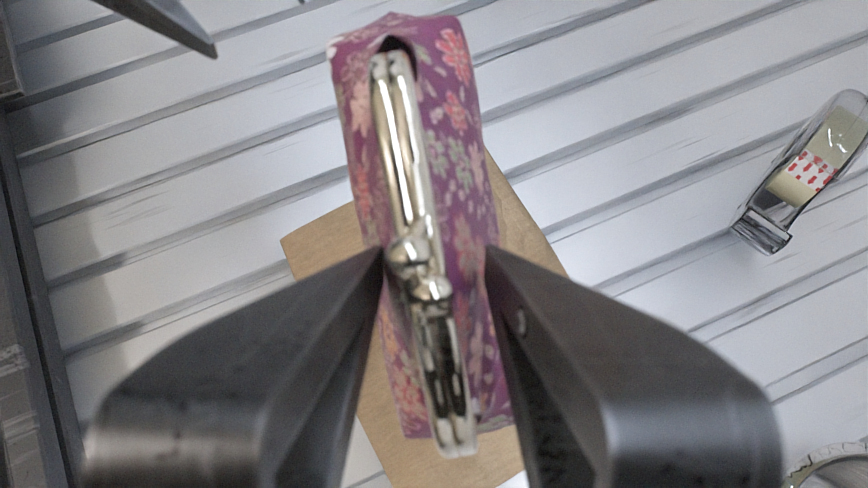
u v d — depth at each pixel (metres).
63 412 0.322
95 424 0.071
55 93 0.416
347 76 0.161
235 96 0.408
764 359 0.349
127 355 0.347
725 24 0.435
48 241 0.371
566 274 0.364
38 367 0.316
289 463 0.107
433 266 0.121
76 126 0.399
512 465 0.321
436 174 0.132
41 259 0.367
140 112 0.403
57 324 0.353
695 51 0.423
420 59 0.150
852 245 0.373
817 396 0.342
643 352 0.084
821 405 0.340
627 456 0.070
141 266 0.366
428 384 0.123
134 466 0.070
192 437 0.070
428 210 0.120
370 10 0.433
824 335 0.354
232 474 0.070
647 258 0.370
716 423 0.071
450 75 0.159
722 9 0.435
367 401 0.337
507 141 0.397
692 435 0.071
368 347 0.133
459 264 0.134
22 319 0.319
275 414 0.074
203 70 0.415
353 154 0.160
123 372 0.344
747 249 0.372
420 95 0.137
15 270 0.332
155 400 0.073
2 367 0.304
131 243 0.371
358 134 0.153
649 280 0.366
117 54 0.419
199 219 0.377
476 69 0.416
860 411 0.339
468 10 0.449
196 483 0.071
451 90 0.158
